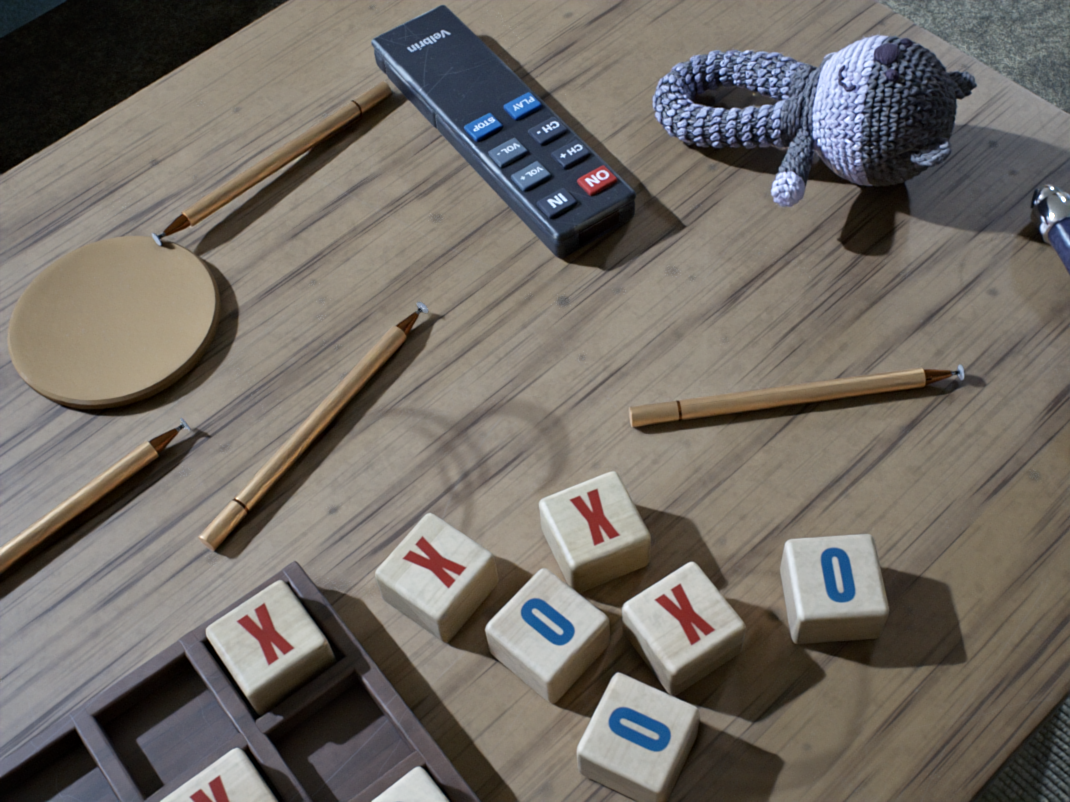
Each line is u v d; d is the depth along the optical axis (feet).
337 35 2.418
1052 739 3.090
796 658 1.726
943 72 2.031
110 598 1.816
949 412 1.922
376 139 2.270
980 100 2.260
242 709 1.651
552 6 2.436
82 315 2.057
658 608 1.683
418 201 2.189
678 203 2.162
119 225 2.188
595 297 2.064
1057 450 1.880
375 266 2.117
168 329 2.035
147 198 2.218
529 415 1.950
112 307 2.063
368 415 1.962
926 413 1.922
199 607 1.802
